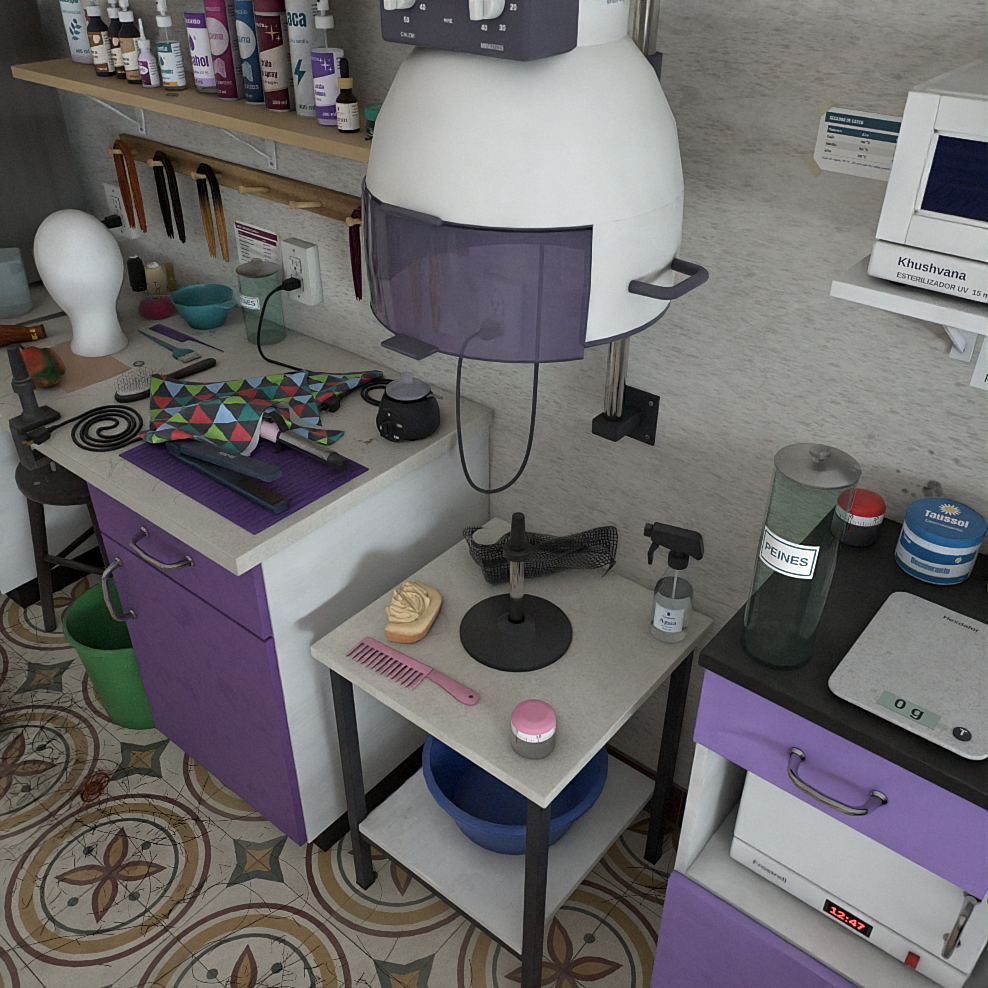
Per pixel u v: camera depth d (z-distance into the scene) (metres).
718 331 1.391
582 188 0.960
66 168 2.197
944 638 1.103
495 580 1.629
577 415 1.640
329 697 1.701
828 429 1.347
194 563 1.554
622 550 1.713
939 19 1.045
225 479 1.524
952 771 0.964
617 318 1.052
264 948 1.729
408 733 1.962
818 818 1.224
